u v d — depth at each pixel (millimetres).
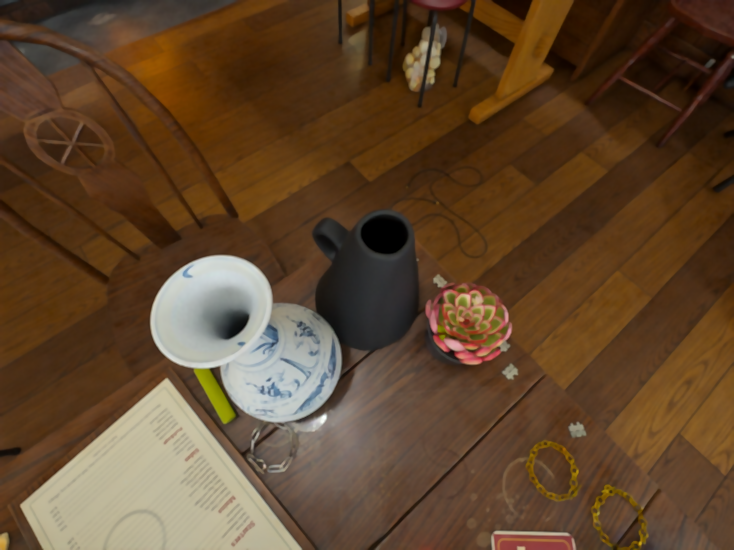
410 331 467
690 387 1152
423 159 1564
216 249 840
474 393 434
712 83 1359
